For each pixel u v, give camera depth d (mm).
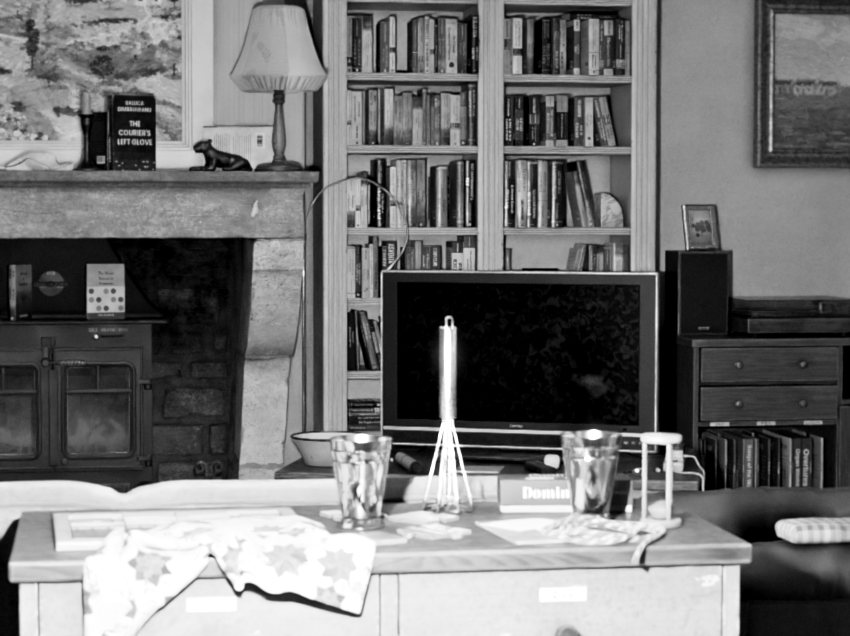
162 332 7617
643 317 6617
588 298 6663
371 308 7719
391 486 3174
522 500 2964
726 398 7464
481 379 6768
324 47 7313
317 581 2578
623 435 6651
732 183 7924
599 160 7826
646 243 7536
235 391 7408
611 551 2662
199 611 2599
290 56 6650
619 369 6649
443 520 2872
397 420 6844
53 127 6911
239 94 7056
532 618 2667
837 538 4026
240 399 7064
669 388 7769
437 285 6790
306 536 2683
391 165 7512
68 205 6527
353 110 7369
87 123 6562
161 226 6577
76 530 2728
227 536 2597
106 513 2876
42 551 2622
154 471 7637
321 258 7406
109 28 6936
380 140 7500
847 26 7946
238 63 6725
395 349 6833
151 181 6523
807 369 7506
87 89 6927
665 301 7828
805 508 4769
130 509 2986
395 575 2637
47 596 2568
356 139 7375
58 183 6499
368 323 7429
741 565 4014
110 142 6553
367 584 2630
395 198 7400
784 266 7974
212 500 3105
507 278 6724
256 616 2610
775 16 7899
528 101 7469
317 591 2577
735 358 7461
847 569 4018
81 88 6924
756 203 7943
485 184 7433
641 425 6636
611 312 6647
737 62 7902
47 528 2809
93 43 6928
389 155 7700
